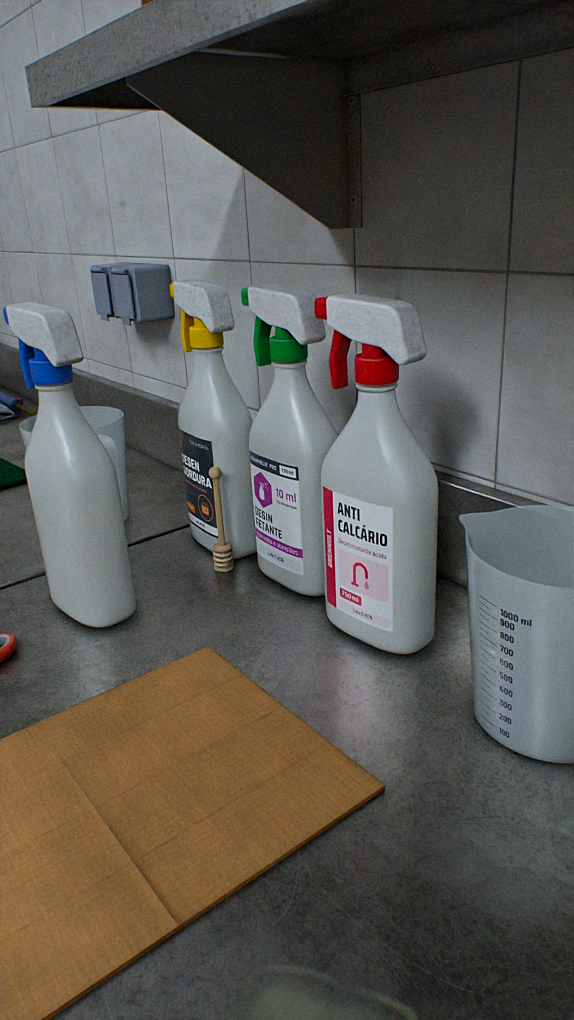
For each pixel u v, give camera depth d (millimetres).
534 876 392
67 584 642
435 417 682
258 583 713
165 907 382
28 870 409
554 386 572
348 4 461
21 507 989
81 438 599
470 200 586
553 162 523
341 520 574
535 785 452
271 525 681
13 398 1483
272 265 813
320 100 641
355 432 548
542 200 538
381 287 691
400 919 372
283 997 338
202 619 656
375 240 680
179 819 437
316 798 447
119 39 473
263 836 422
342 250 718
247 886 395
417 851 411
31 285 1437
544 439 593
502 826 424
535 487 613
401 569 552
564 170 518
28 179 1300
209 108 580
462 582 684
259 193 796
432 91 587
